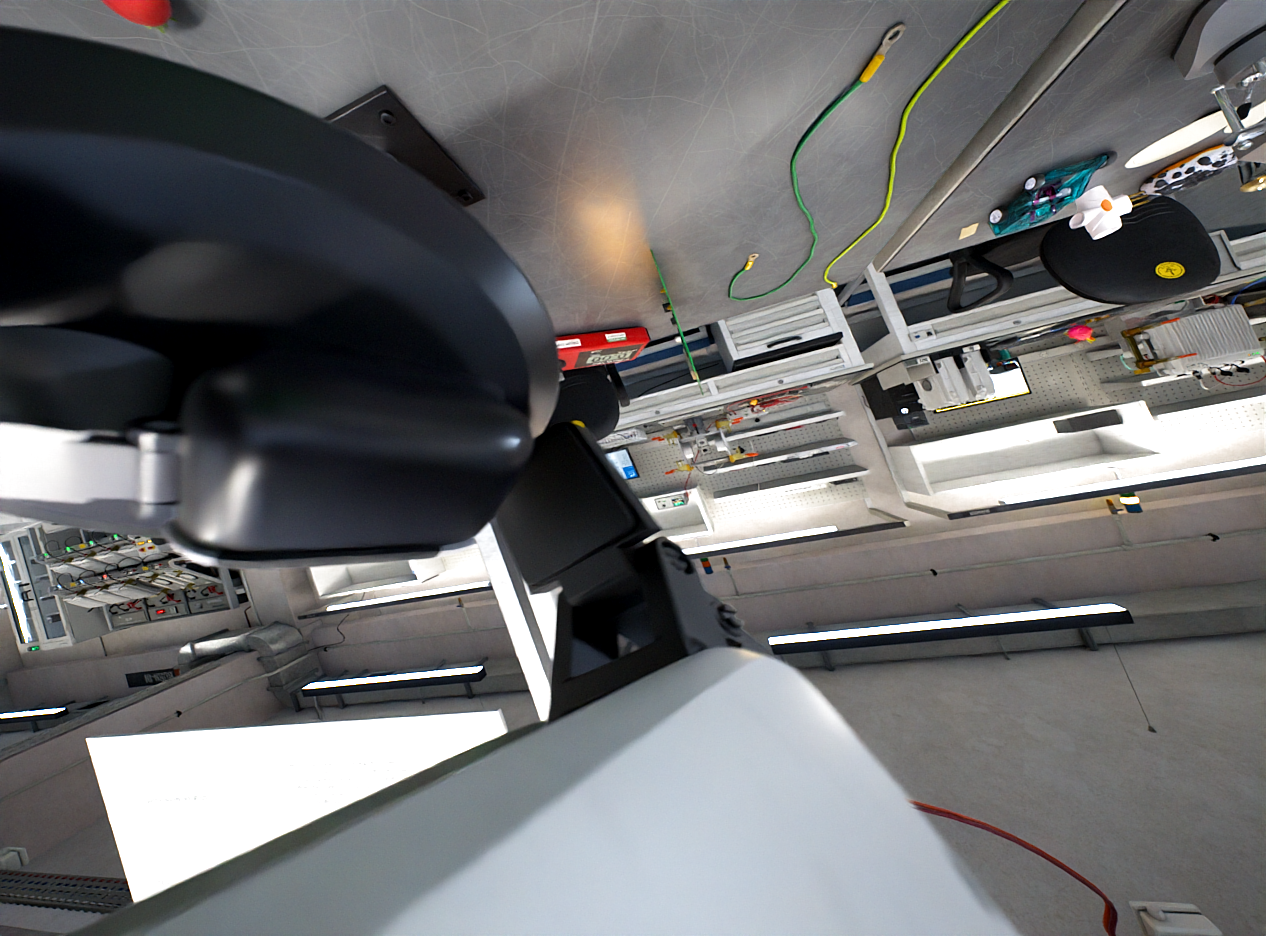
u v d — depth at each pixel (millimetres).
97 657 5017
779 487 2714
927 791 1552
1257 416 2293
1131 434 2279
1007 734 1729
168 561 3712
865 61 277
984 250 1593
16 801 2337
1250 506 2247
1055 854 1257
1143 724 1637
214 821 328
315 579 3654
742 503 3007
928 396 2195
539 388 84
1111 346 2442
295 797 305
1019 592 2527
